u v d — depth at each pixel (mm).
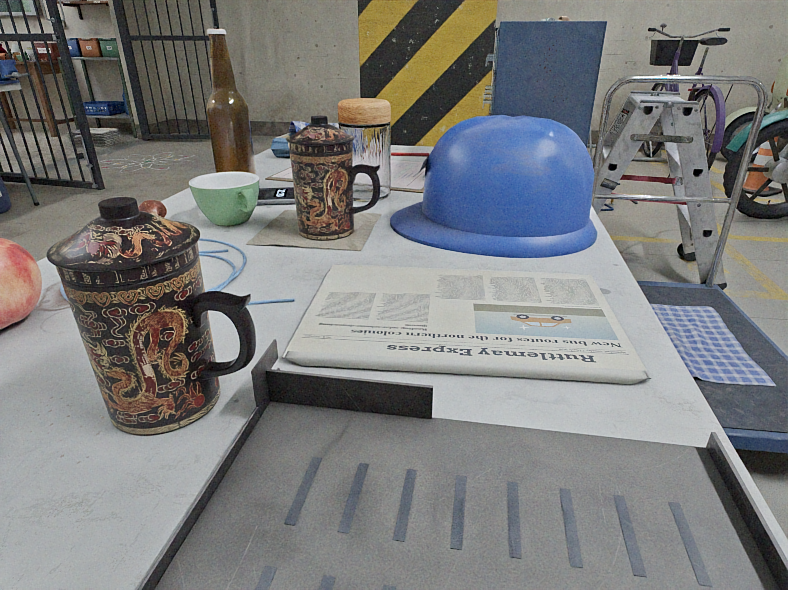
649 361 421
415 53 1692
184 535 267
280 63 5361
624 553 261
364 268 561
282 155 1132
